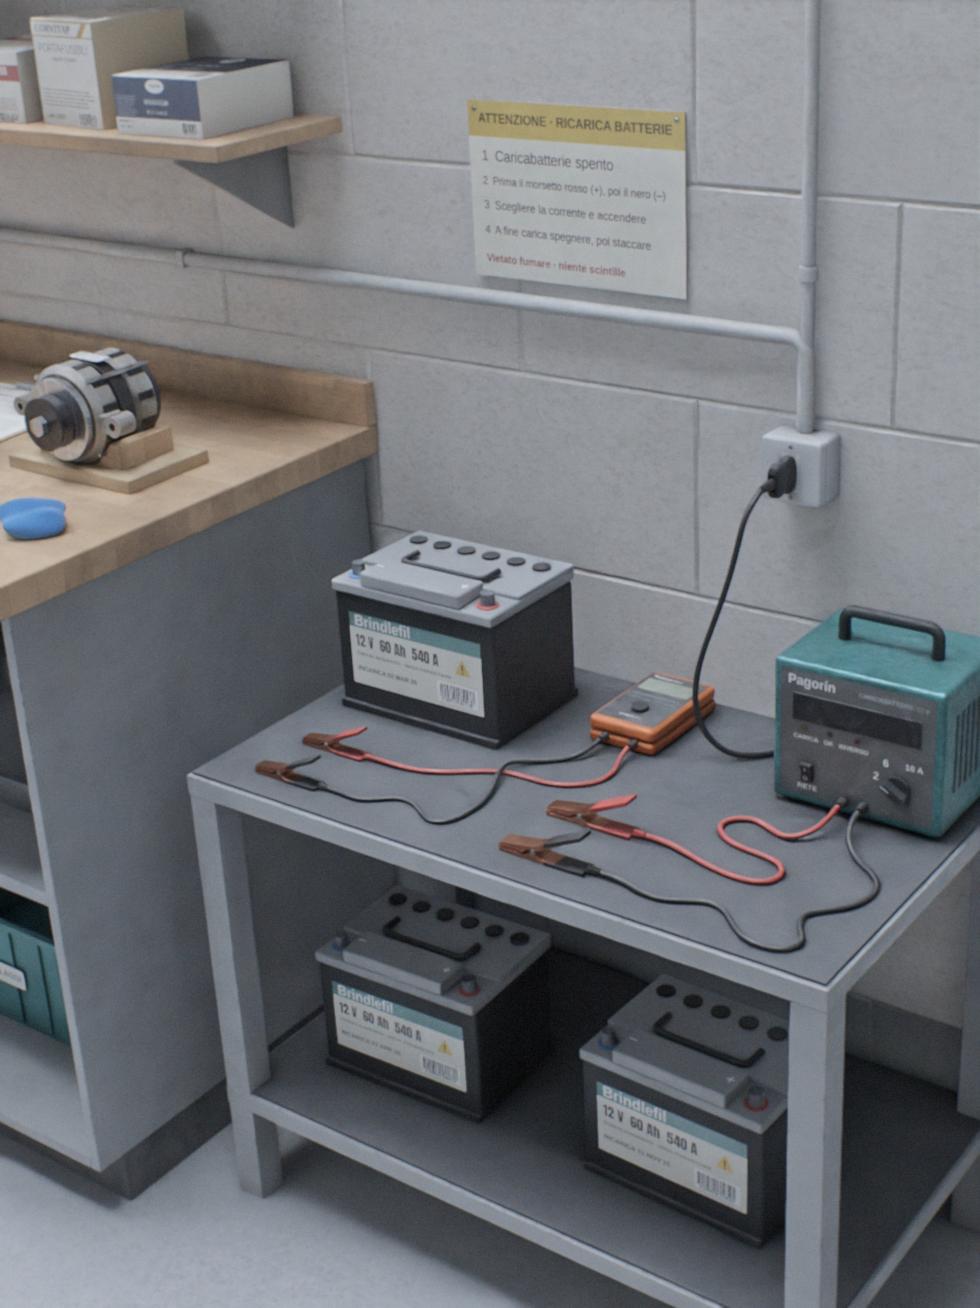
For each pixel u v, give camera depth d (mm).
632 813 2134
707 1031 2213
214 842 2296
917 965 2358
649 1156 2201
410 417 2529
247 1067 2424
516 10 2209
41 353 2892
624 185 2201
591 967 2659
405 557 2364
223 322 2671
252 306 2627
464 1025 2316
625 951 2646
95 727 2281
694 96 2115
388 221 2432
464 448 2492
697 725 2324
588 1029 2528
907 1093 2374
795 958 1859
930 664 2038
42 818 2241
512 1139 2330
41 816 2240
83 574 2187
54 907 2292
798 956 1862
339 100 2409
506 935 2418
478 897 2783
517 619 2266
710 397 2241
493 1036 2345
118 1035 2425
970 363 2032
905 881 1977
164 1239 2448
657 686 2349
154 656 2337
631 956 2642
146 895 2414
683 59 2105
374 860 2797
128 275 2751
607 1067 2186
